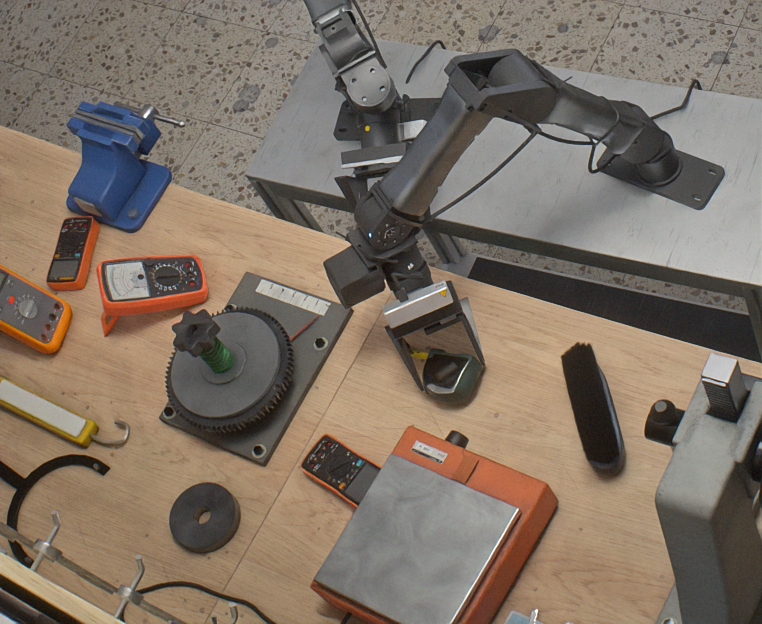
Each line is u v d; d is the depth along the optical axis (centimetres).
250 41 390.4
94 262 238.6
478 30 367.1
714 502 139.8
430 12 376.2
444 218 225.6
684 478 142.5
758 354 260.0
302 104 250.1
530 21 363.4
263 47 387.4
